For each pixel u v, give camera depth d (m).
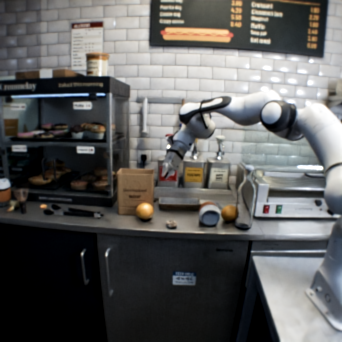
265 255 1.003
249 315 0.930
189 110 1.014
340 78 1.447
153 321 1.117
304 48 1.398
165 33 1.425
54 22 1.447
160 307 1.093
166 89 1.526
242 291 1.075
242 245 0.996
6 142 1.152
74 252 1.045
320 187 1.098
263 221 1.082
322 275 0.648
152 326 1.126
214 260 1.019
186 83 1.509
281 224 1.050
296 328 0.564
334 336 0.534
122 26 1.441
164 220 1.075
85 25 1.444
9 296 1.138
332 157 0.616
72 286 1.092
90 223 1.015
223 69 1.477
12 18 1.449
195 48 1.455
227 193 1.407
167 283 1.058
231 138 1.575
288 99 1.496
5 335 1.217
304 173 1.041
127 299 1.091
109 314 1.121
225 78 1.490
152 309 1.099
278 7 1.349
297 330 0.558
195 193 1.396
